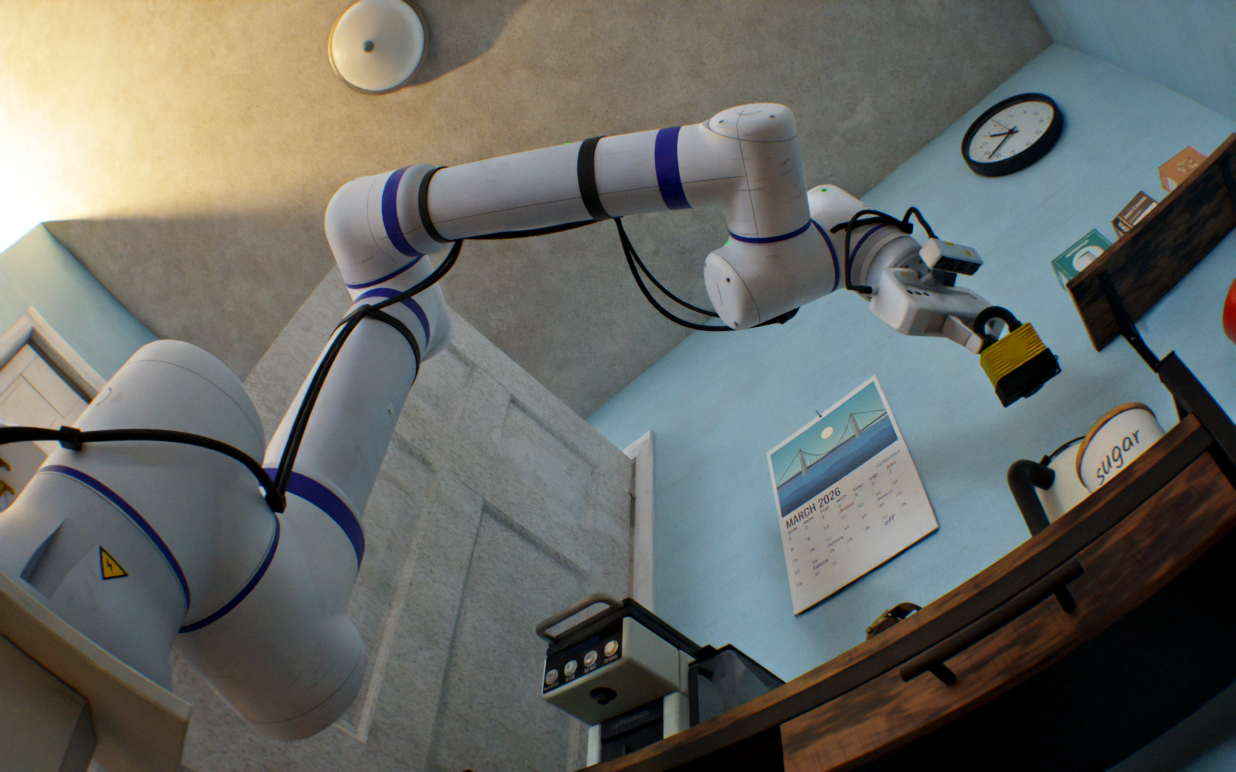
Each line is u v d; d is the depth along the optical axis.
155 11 1.546
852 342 1.531
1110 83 1.285
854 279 0.826
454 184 0.873
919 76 1.691
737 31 1.661
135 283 2.079
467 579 1.223
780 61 1.701
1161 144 1.058
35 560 0.282
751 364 1.798
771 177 0.742
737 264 0.801
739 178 0.751
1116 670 0.400
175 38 1.608
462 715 1.013
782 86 1.739
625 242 0.896
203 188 1.895
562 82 1.753
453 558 1.211
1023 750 0.461
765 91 1.750
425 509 1.241
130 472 0.379
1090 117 1.290
